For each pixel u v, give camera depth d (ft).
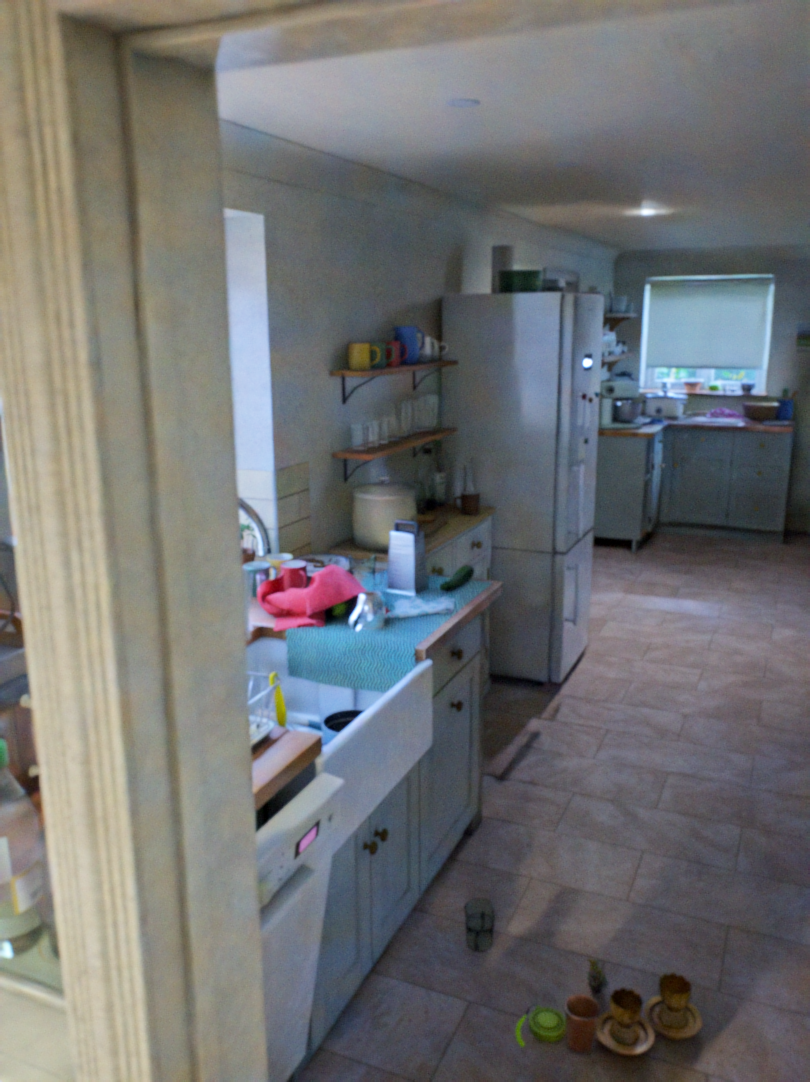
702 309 24.965
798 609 18.372
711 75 6.753
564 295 13.089
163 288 2.745
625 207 14.988
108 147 2.538
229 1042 3.574
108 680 2.791
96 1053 3.209
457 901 9.282
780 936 8.726
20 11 2.369
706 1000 7.919
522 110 7.859
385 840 7.629
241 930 3.579
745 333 24.657
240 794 3.480
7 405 2.707
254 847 3.625
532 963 8.386
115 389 2.652
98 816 2.926
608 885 9.525
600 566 21.627
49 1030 3.598
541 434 13.642
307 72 6.590
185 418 2.962
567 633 14.516
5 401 2.707
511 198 13.729
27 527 2.778
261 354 9.779
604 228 18.580
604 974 7.854
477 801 10.485
